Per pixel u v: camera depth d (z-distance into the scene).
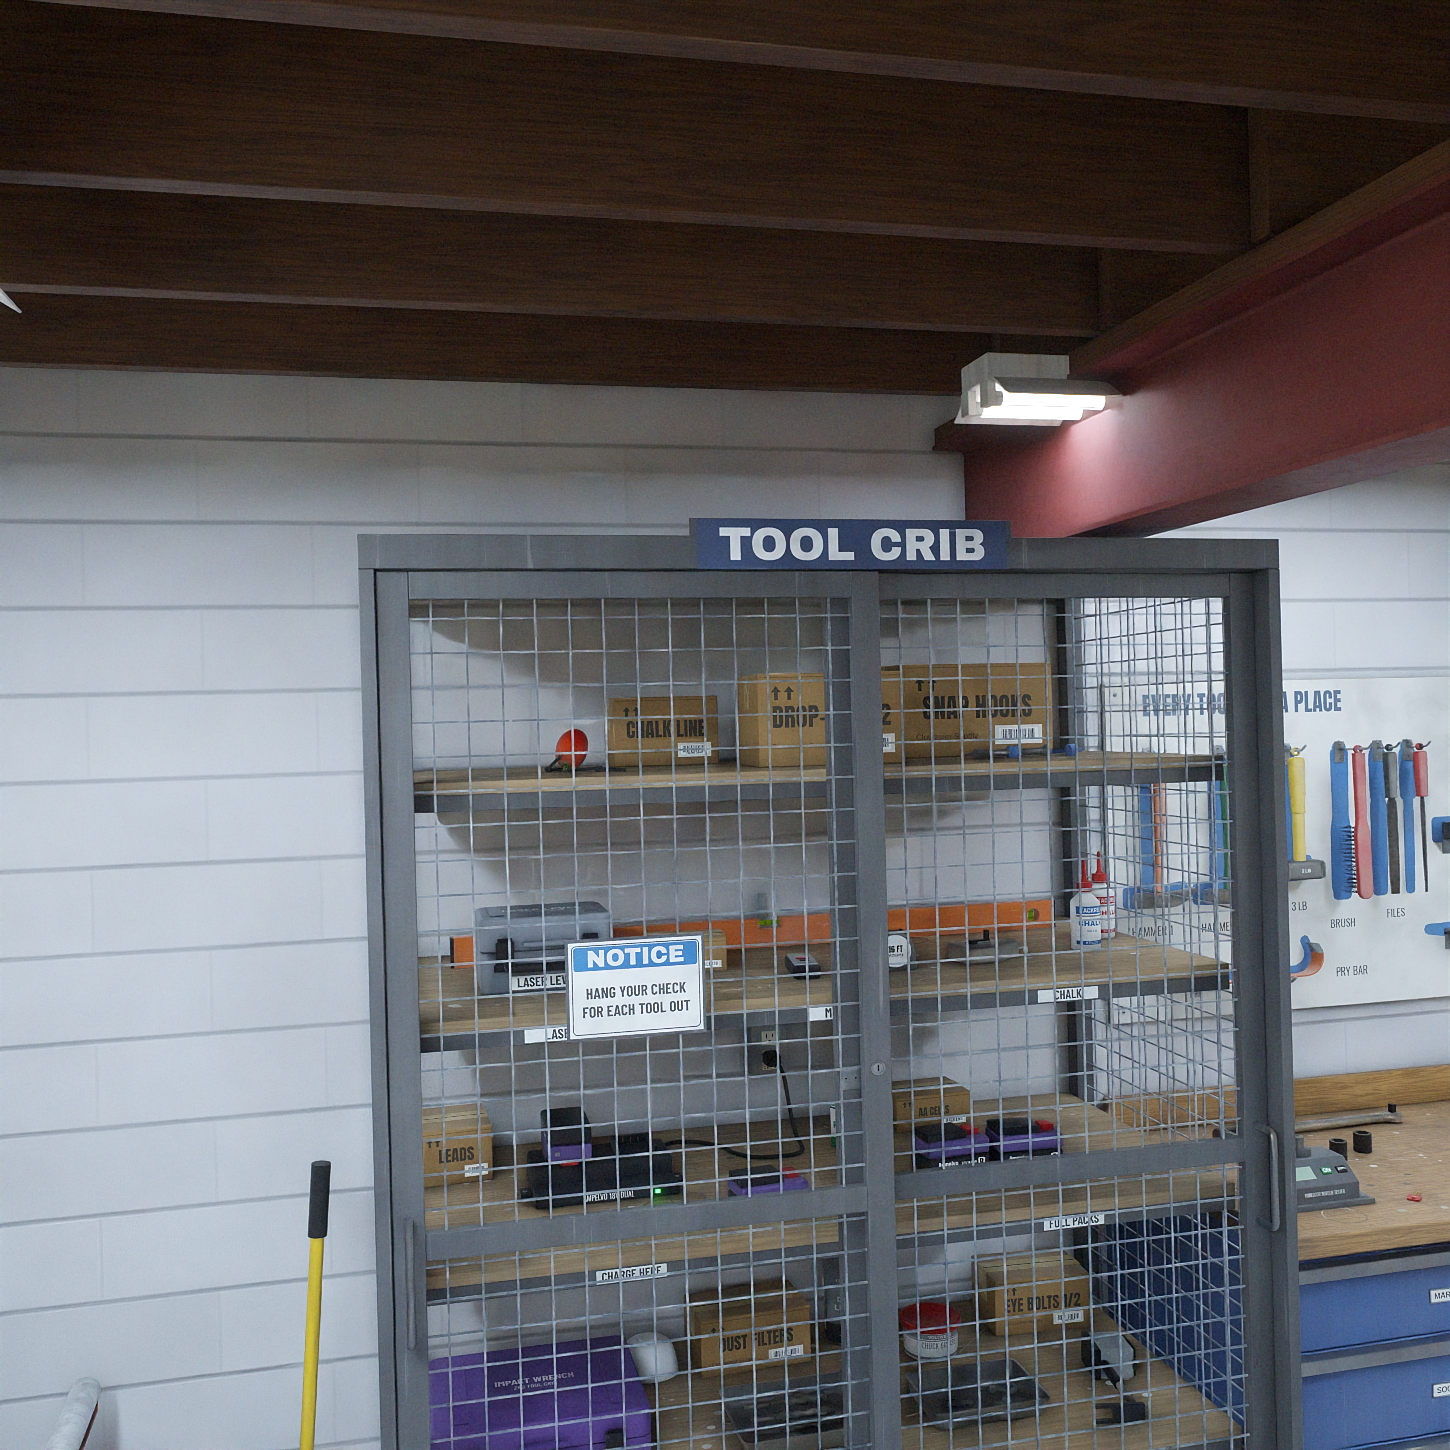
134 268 1.871
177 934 2.555
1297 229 1.727
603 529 2.745
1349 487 3.140
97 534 2.529
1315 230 1.693
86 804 2.521
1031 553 2.171
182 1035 2.556
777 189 1.660
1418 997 3.148
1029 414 2.395
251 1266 2.581
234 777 2.581
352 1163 2.624
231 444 2.584
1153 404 2.187
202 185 1.518
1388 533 3.163
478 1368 2.427
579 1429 2.245
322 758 2.617
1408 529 3.176
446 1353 2.661
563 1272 2.099
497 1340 2.684
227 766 2.578
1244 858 2.297
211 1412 2.562
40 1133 2.499
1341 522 3.135
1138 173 1.772
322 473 2.622
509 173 1.587
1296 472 1.752
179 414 2.564
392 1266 1.967
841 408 2.862
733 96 1.649
